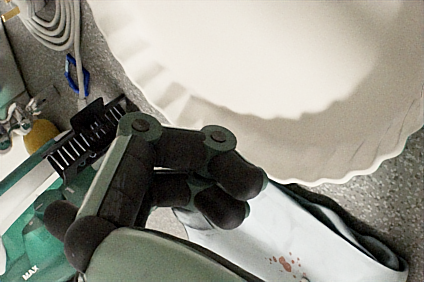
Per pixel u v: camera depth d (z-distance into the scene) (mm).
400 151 246
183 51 375
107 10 367
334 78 291
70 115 638
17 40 612
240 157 141
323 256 406
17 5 484
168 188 146
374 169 267
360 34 258
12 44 633
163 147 138
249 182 137
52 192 537
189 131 143
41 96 604
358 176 342
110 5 367
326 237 382
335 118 311
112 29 373
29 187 484
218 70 361
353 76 280
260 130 371
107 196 114
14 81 668
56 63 569
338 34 268
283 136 358
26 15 483
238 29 320
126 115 140
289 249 445
